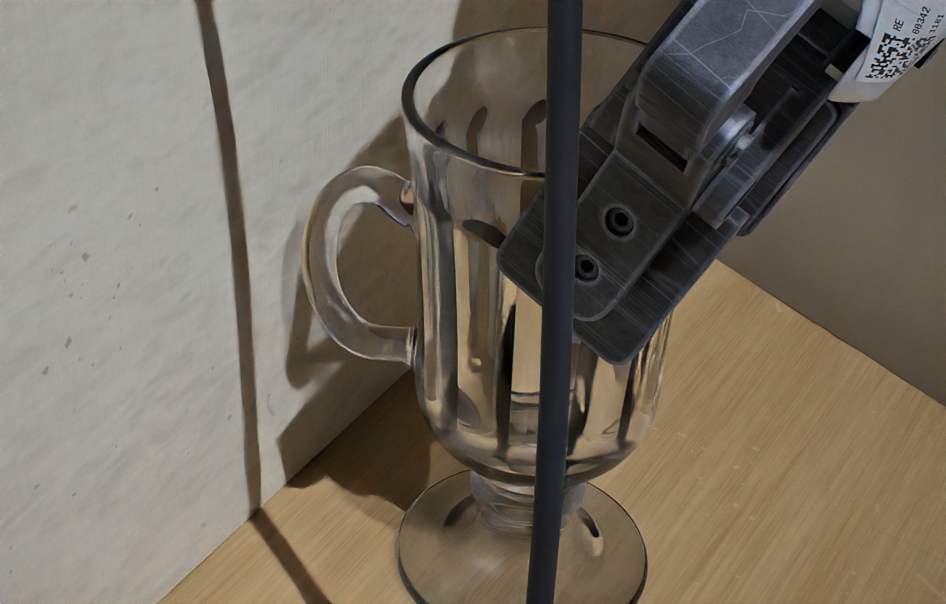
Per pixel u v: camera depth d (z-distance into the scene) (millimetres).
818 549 380
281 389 377
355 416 417
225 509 374
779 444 413
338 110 356
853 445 413
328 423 405
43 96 270
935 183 405
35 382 295
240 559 374
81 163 285
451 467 403
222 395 355
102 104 284
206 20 302
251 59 320
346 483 398
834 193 436
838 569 375
